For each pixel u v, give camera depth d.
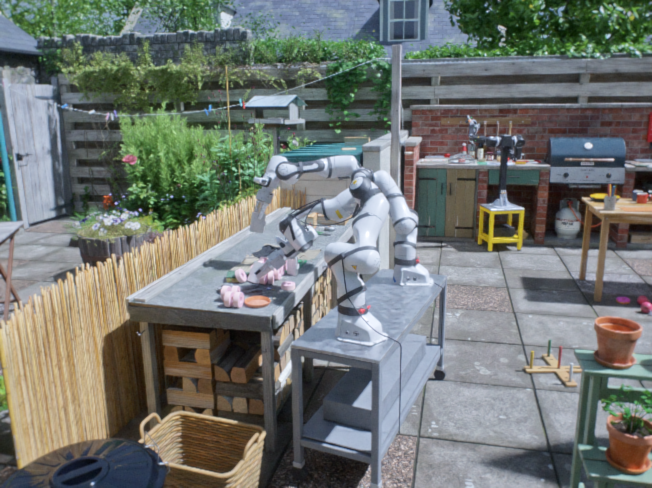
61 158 8.106
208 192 6.608
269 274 2.806
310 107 7.338
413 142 6.016
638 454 1.562
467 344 3.756
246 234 3.800
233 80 7.244
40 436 2.116
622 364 1.688
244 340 2.887
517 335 3.886
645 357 1.761
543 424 2.830
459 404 3.008
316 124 7.372
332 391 2.519
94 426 2.597
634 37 10.635
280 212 4.558
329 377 3.323
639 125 6.313
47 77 11.482
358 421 2.404
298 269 3.077
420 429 2.788
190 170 6.588
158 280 2.844
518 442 2.667
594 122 6.409
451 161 6.448
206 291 2.718
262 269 2.719
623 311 4.309
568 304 4.469
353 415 2.408
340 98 7.009
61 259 5.971
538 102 6.710
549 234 6.604
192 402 2.723
